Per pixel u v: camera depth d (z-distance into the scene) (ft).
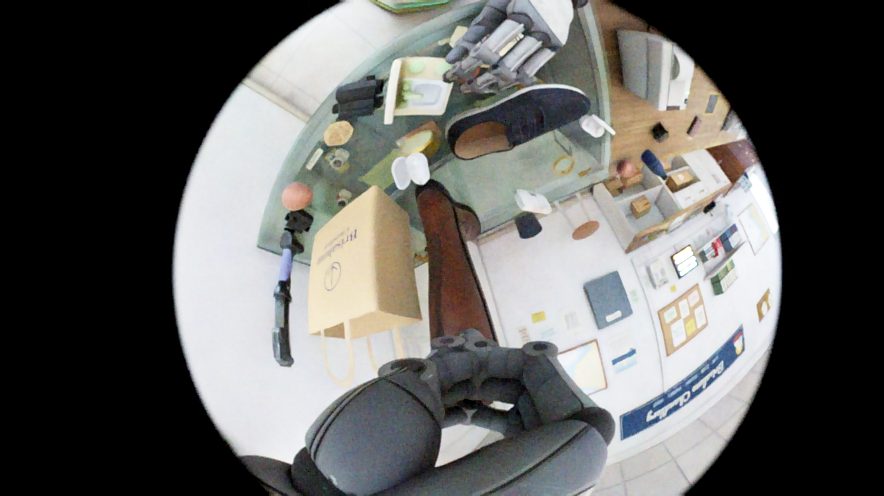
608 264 5.936
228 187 0.576
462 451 2.943
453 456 2.666
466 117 0.825
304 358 1.325
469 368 0.264
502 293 7.423
